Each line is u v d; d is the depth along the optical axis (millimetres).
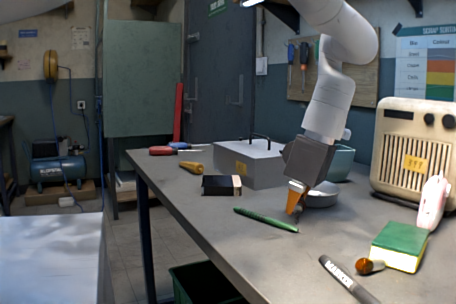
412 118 549
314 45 1110
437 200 430
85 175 2904
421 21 720
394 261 361
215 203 621
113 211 2422
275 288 344
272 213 572
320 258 389
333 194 587
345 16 423
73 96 2959
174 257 1923
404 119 564
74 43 2857
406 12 758
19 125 2743
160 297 1507
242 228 508
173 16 2586
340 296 321
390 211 565
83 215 537
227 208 595
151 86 2390
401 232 405
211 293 1302
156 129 2475
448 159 490
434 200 432
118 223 2383
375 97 890
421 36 728
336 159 733
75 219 517
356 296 309
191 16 2302
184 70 2397
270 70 1399
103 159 3171
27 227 466
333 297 320
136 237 2168
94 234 468
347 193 680
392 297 308
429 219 439
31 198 2578
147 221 1144
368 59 468
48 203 2664
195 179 782
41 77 2767
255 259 411
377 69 871
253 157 695
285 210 586
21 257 373
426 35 713
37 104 2797
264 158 697
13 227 459
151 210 2685
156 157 1016
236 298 1015
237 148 795
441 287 311
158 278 1680
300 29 1186
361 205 604
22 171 2828
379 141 619
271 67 1390
